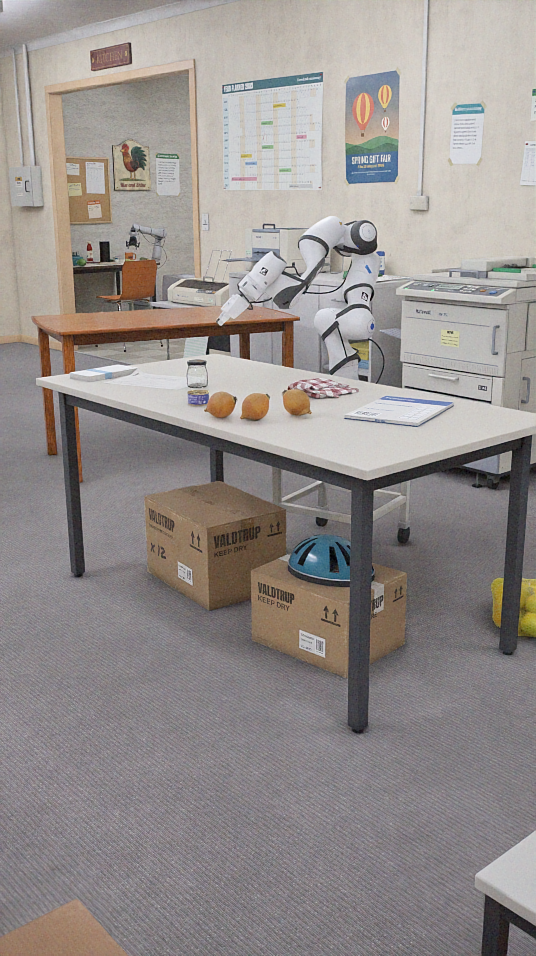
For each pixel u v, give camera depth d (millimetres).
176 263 10384
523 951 1769
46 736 2486
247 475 4806
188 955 1765
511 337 4307
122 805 2201
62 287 8565
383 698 2663
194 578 3275
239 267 6664
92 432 5708
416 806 2191
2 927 1835
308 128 5898
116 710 2610
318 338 5426
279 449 2419
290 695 2683
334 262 5962
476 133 5001
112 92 9461
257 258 5694
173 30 6711
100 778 2304
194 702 2649
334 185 5837
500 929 1066
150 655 2922
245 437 2515
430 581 3470
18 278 9175
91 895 1918
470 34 4918
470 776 2303
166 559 3425
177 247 10350
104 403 3029
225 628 3102
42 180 8477
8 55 8494
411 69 5239
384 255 5536
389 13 5279
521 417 2712
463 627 3098
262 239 5724
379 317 5150
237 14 6192
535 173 4784
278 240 5620
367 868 1990
